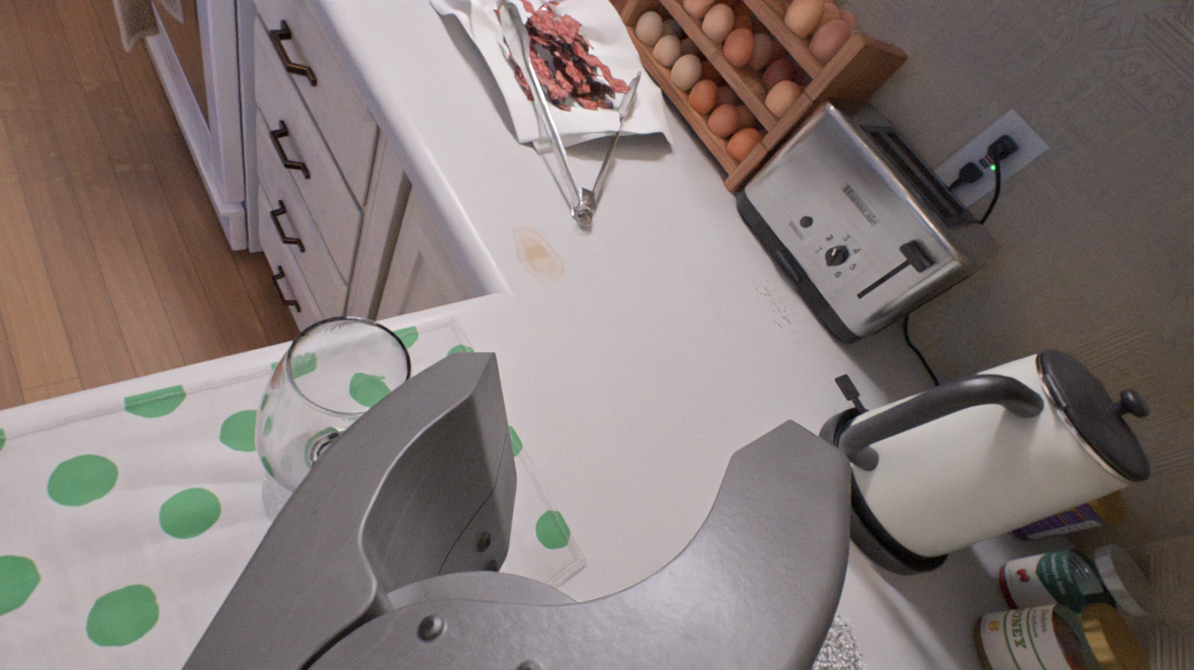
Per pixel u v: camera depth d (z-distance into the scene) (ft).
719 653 0.235
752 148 2.420
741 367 1.849
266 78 2.709
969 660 1.641
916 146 2.416
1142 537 2.186
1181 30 1.747
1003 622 1.635
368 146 2.030
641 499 1.356
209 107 3.196
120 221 3.900
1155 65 1.813
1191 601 1.780
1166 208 1.888
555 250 1.692
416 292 2.214
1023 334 2.309
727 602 0.255
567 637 0.241
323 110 2.232
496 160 1.784
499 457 0.504
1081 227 2.073
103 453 0.871
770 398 1.838
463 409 0.400
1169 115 1.821
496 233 1.602
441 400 0.396
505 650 0.236
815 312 2.313
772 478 0.338
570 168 1.811
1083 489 1.287
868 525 1.641
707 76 2.659
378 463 0.330
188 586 0.838
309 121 2.454
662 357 1.676
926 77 2.315
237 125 3.209
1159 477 2.097
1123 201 1.966
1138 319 2.022
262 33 2.611
